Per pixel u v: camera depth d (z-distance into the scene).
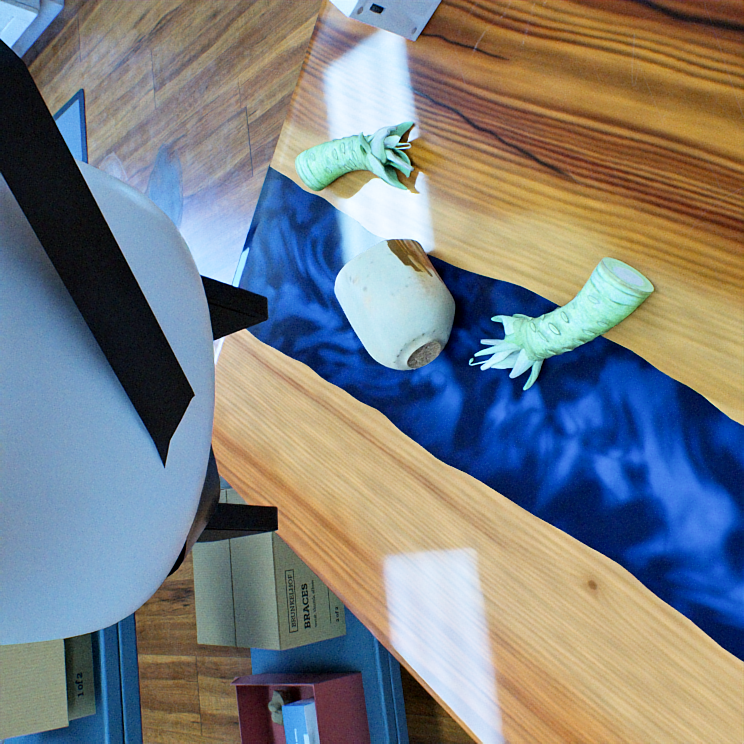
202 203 2.200
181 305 0.120
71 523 0.102
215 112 2.180
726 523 0.437
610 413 0.489
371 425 0.630
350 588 0.636
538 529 0.519
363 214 0.650
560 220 0.521
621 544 0.479
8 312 0.096
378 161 0.609
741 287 0.439
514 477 0.534
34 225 0.093
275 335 0.720
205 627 1.529
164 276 0.119
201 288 0.128
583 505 0.498
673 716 0.452
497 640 0.537
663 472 0.463
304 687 1.551
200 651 2.089
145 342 0.109
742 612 0.429
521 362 0.508
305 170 0.655
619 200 0.492
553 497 0.513
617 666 0.476
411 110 0.619
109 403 0.105
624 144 0.492
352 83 0.668
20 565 0.099
